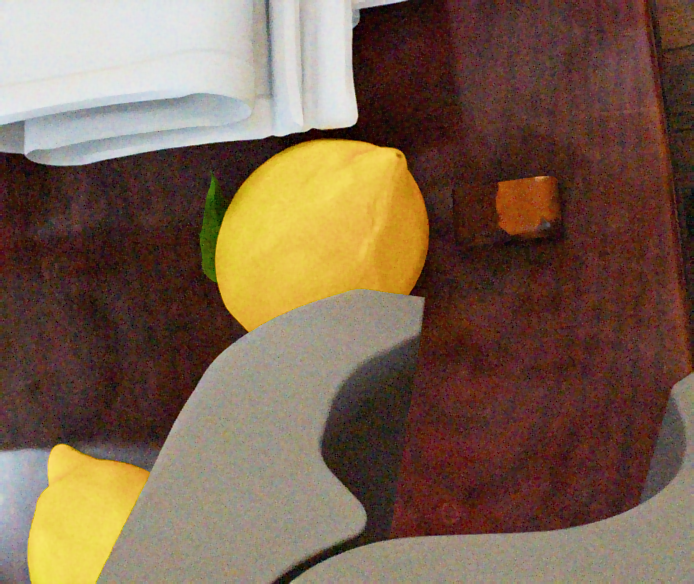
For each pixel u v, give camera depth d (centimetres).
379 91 36.0
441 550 11.0
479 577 10.6
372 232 29.4
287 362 14.3
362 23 36.5
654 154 32.1
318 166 29.8
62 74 30.9
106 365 39.5
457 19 35.1
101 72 30.1
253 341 14.9
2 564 40.8
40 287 41.1
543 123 33.6
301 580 10.4
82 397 39.8
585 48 33.2
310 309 16.8
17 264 41.7
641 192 32.2
